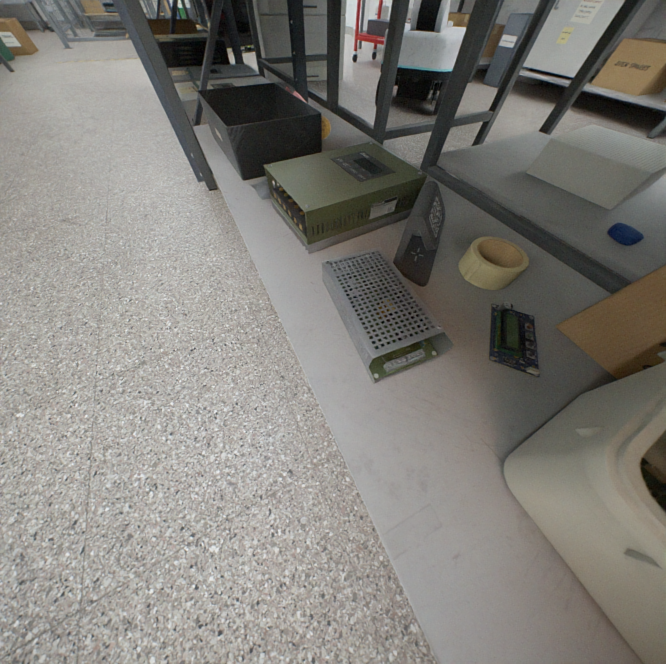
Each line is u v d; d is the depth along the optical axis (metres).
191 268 0.722
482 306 0.385
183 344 0.572
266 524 0.385
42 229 0.817
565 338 0.352
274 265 0.430
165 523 0.383
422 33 1.310
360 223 0.458
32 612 0.327
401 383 0.307
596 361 0.329
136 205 0.915
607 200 0.595
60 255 0.743
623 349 0.298
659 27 1.646
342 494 0.410
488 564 0.212
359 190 0.410
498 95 1.022
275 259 0.439
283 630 0.323
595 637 0.189
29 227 0.822
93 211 0.885
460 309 0.380
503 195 0.632
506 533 0.225
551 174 0.665
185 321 0.610
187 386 0.513
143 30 0.612
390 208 0.470
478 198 0.657
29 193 0.948
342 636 0.321
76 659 0.306
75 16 3.716
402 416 0.284
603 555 0.159
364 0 2.901
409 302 0.356
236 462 0.434
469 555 0.215
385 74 0.749
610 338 0.306
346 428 0.275
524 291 0.406
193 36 1.288
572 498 0.162
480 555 0.215
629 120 1.660
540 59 1.814
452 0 2.654
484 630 0.190
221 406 0.490
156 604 0.334
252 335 0.590
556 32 1.692
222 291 0.671
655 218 0.582
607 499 0.127
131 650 0.311
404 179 0.437
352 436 0.270
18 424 0.463
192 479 0.418
